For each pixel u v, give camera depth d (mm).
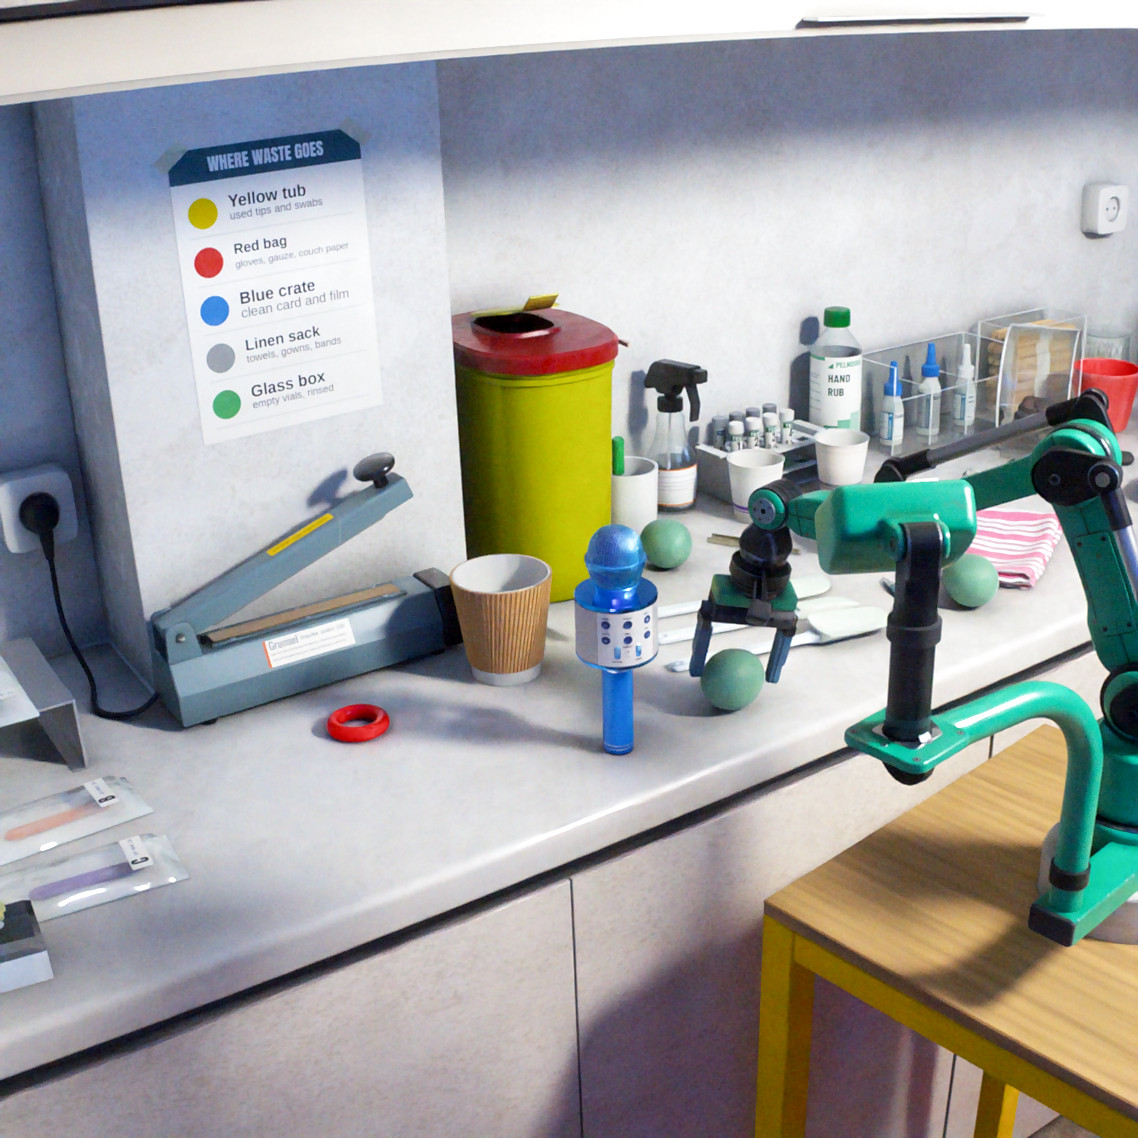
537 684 1481
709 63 1827
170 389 1390
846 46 1945
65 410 1501
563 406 1571
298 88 1368
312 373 1470
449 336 1548
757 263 1972
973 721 930
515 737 1382
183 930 1110
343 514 1465
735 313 1977
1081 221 2335
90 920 1123
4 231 1408
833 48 1933
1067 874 1056
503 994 1298
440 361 1551
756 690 1395
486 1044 1306
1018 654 1535
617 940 1361
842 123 1982
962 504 886
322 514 1527
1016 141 2192
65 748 1378
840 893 1257
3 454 1477
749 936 1470
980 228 2203
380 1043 1234
